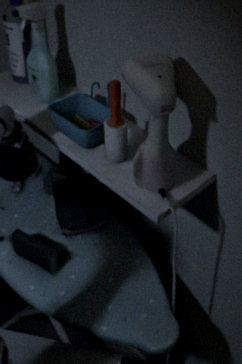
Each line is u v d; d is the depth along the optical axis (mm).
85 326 1163
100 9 1171
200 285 1352
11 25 1277
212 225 1204
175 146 1181
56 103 1210
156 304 1221
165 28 1041
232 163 1064
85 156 1137
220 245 1213
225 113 1017
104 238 1385
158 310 1208
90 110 1248
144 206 1017
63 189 1320
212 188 1146
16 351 1230
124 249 1357
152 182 1026
